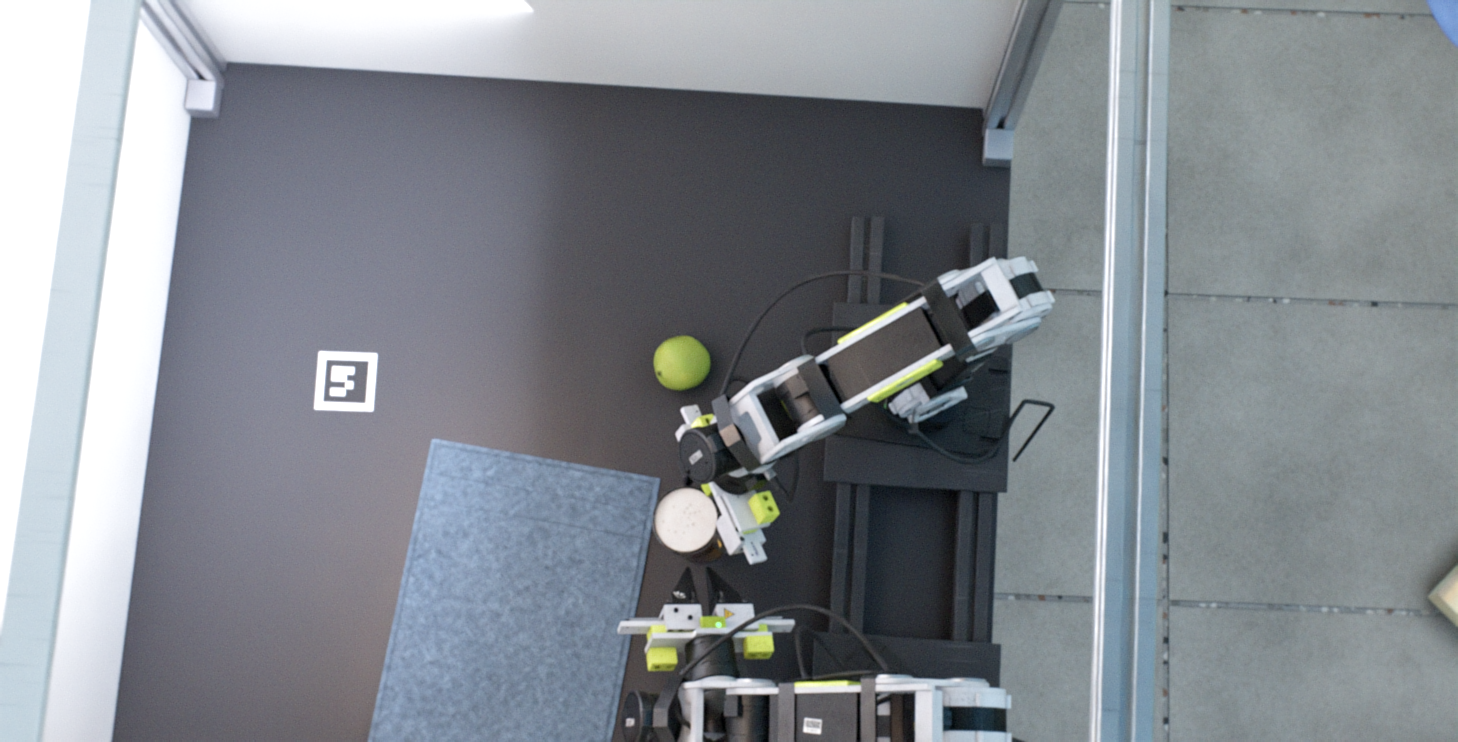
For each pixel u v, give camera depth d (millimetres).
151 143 2531
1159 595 3258
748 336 2235
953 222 2652
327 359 2618
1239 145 3412
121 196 2431
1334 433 3311
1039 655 3239
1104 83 3435
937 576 2558
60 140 2218
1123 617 1488
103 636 2465
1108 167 1578
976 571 2519
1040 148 3412
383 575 2561
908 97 2666
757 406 2178
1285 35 3452
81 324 1511
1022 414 3319
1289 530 3279
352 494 2582
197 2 2503
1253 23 3456
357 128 2682
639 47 2553
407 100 2690
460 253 2646
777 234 2650
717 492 2303
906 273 2638
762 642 2316
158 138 2558
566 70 2651
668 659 2307
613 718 2519
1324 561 3268
